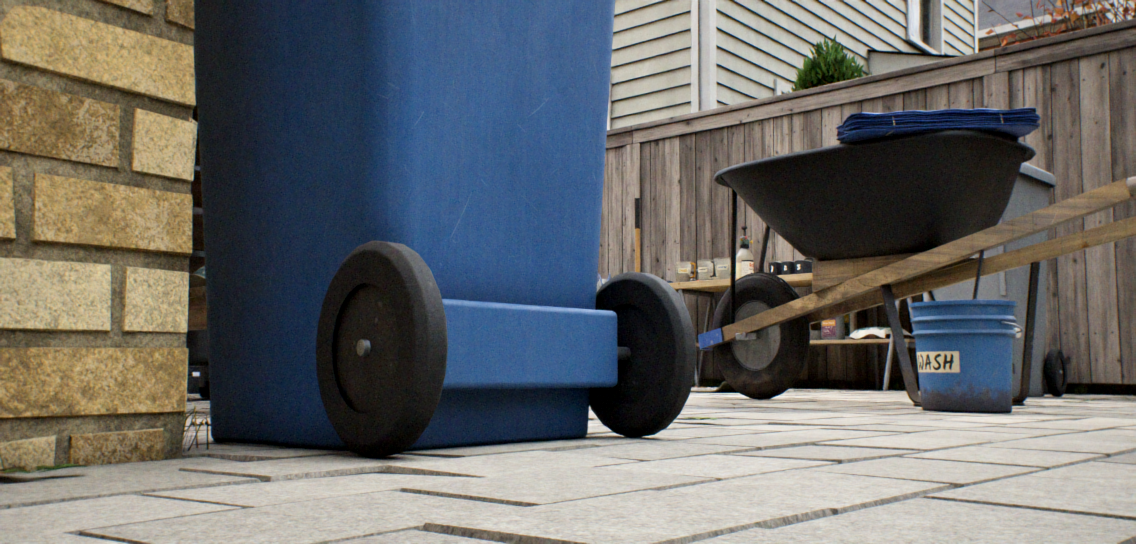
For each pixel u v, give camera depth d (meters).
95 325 1.082
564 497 0.727
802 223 3.345
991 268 3.324
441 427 1.201
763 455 1.128
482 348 1.198
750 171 3.428
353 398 1.101
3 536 0.600
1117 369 5.890
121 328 1.107
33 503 0.747
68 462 1.060
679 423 1.897
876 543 0.546
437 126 1.201
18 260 1.031
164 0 1.167
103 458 1.083
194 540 0.560
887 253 3.212
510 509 0.674
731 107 7.547
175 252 1.153
